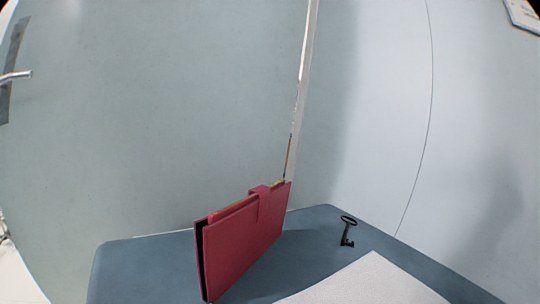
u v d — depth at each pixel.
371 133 0.428
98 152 0.284
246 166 0.598
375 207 0.444
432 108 0.275
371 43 0.351
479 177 0.203
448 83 0.220
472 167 0.217
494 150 0.161
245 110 0.514
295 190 0.705
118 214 0.362
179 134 0.412
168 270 0.201
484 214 0.195
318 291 0.196
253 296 0.191
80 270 0.297
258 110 0.544
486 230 0.188
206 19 0.310
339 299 0.183
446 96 0.236
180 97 0.375
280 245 0.300
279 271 0.239
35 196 0.176
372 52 0.360
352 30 0.382
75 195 0.265
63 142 0.211
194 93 0.394
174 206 0.472
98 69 0.208
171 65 0.322
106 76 0.230
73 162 0.243
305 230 0.360
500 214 0.157
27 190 0.154
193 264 0.223
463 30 0.118
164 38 0.275
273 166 0.682
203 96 0.413
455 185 0.258
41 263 0.194
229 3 0.315
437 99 0.258
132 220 0.394
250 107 0.521
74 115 0.211
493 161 0.168
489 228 0.181
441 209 0.290
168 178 0.434
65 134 0.209
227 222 0.157
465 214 0.237
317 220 0.411
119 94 0.271
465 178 0.235
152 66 0.294
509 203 0.136
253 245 0.226
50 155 0.192
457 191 0.254
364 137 0.448
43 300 0.328
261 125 0.575
